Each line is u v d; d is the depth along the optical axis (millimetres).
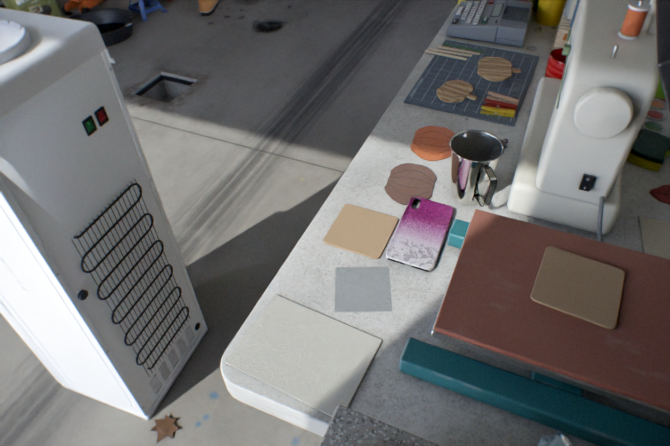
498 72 1229
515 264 682
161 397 1426
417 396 651
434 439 611
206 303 1673
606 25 770
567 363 576
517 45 1335
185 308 1446
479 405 640
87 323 1079
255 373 674
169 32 3170
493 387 615
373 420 497
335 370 675
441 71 1249
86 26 916
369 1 3471
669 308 627
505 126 1080
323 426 634
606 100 665
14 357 1542
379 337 714
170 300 1363
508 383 618
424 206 887
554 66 1082
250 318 741
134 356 1267
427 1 3454
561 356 582
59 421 1396
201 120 2454
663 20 370
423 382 664
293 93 2619
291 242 1864
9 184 834
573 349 588
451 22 1386
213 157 2241
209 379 1478
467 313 627
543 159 791
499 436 612
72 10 3348
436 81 1215
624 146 721
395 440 483
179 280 1383
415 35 3081
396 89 2631
